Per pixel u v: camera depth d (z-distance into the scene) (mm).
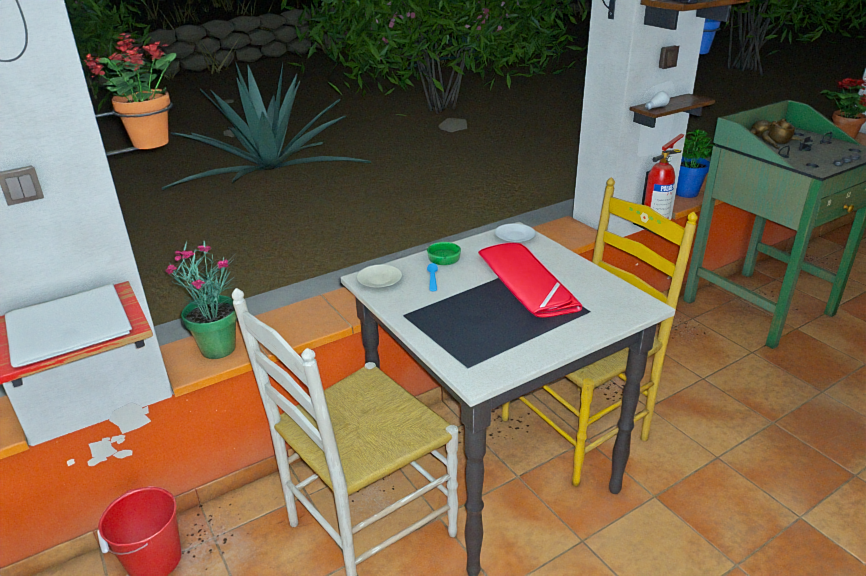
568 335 1776
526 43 5348
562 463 2384
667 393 2695
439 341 1759
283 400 1781
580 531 2130
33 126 1527
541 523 2161
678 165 2867
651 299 1919
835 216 2710
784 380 2744
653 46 2482
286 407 1776
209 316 2080
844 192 2664
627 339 1882
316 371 1494
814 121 2957
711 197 2976
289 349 1563
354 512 2218
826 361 2845
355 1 5280
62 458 1921
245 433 2240
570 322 1828
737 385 2726
